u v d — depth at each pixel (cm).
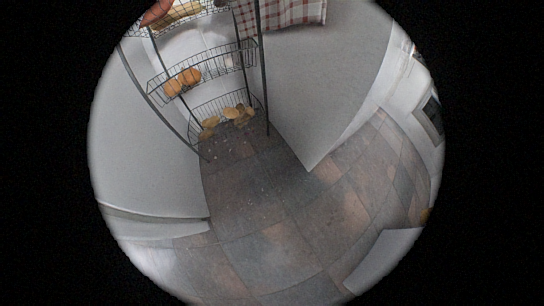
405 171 30.5
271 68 34.6
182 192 25.4
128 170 8.4
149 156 16.7
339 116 19.1
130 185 7.7
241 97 64.7
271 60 31.5
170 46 19.6
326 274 14.8
